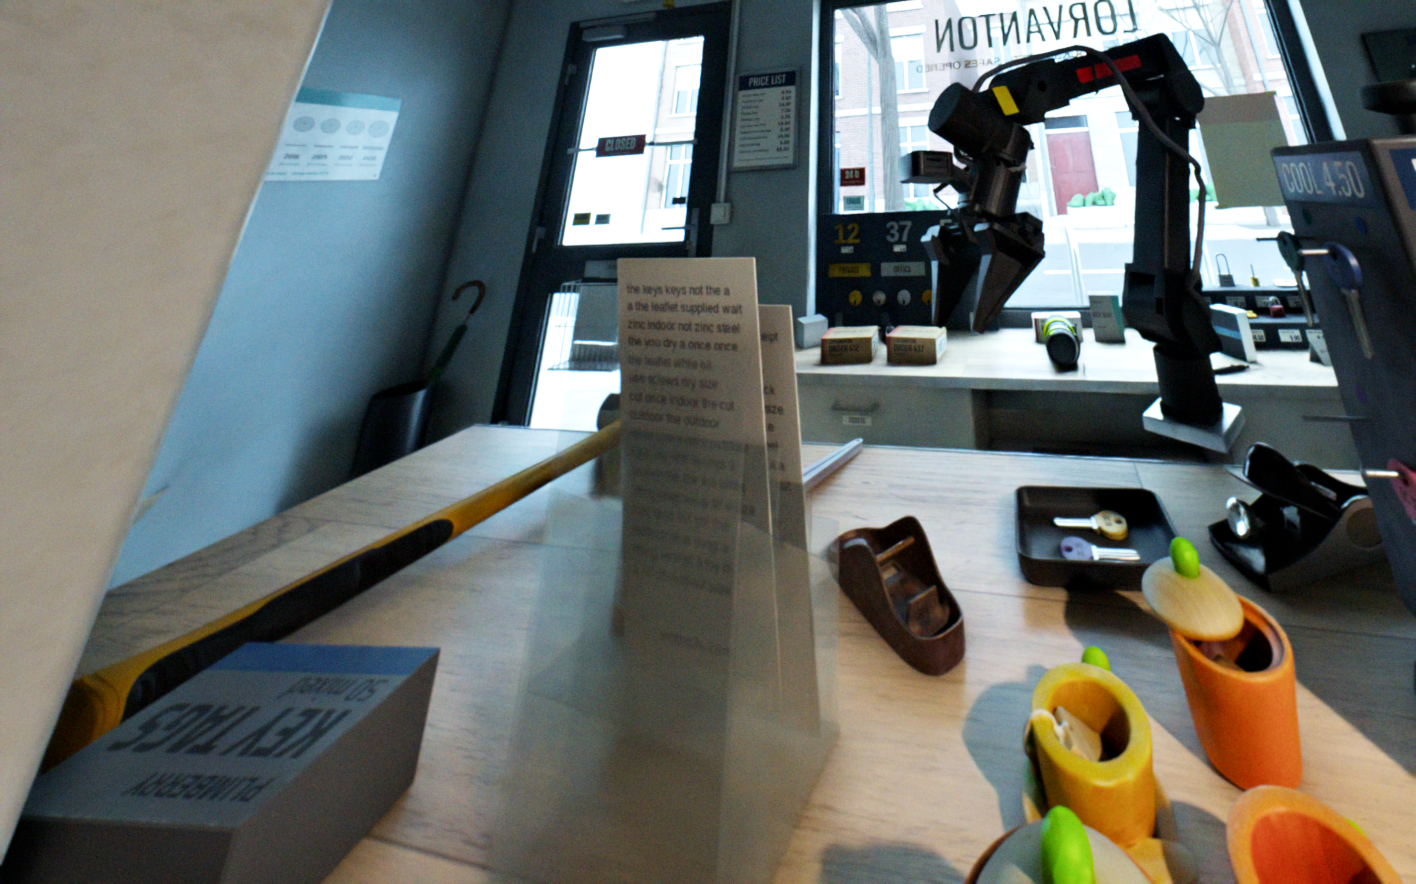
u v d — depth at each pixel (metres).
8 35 0.056
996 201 0.488
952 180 0.506
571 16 2.731
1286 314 1.599
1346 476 0.446
